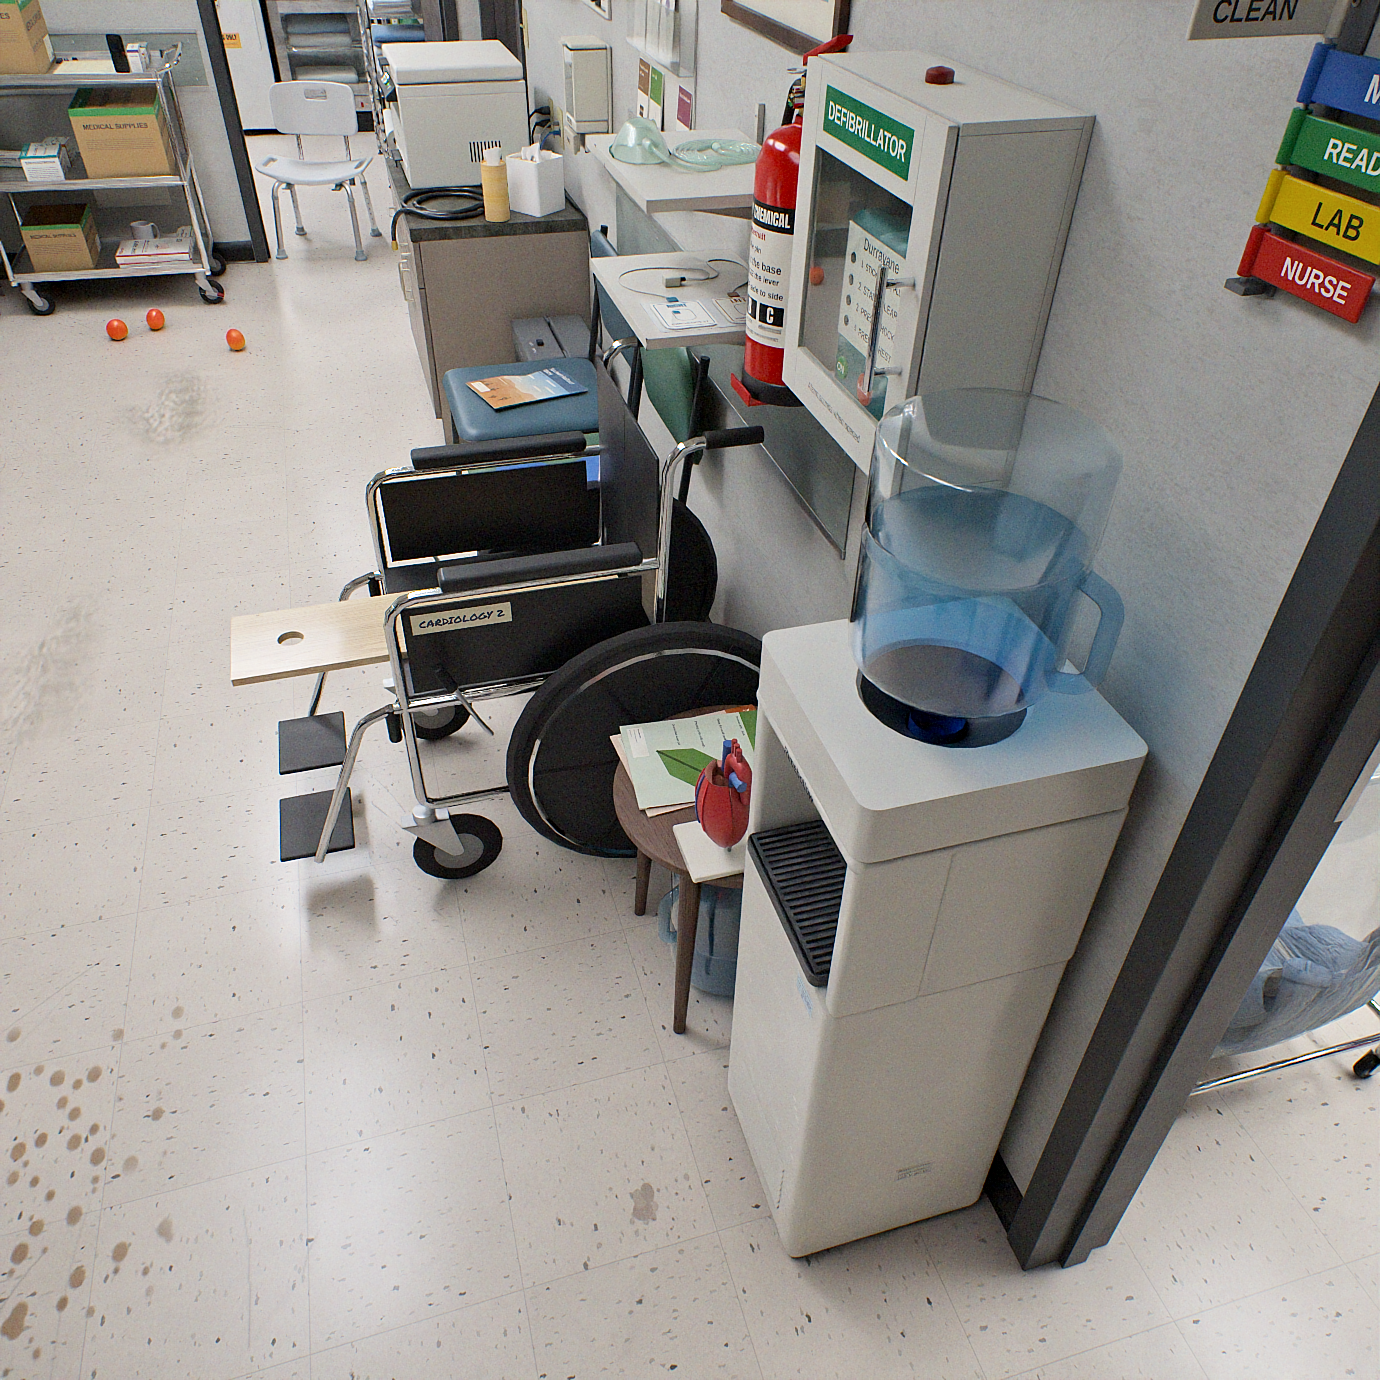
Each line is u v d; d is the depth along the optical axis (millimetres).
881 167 1228
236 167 4947
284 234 5550
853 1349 1596
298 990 2051
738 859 1709
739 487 2429
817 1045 1342
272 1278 1657
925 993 1307
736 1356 1586
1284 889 1160
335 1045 1963
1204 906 1161
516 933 2163
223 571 3149
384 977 2077
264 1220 1723
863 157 1265
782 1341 1602
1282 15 813
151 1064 1929
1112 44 1084
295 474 3607
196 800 2432
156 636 2900
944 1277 1676
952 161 1108
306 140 7035
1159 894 1205
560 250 3493
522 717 1987
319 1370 1563
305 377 4208
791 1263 1686
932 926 1223
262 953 2115
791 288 1532
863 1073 1381
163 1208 1736
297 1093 1890
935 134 1110
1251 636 1031
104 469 3603
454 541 2299
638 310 1910
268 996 2040
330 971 2085
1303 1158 1839
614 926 2181
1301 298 892
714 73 2159
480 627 1907
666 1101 1890
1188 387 1057
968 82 1243
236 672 1979
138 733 2601
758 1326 1617
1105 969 1355
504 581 1838
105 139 4308
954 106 1144
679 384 2417
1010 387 1292
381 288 4984
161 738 2589
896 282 1191
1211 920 1184
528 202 3444
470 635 1911
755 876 1484
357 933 2156
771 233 1586
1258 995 1684
